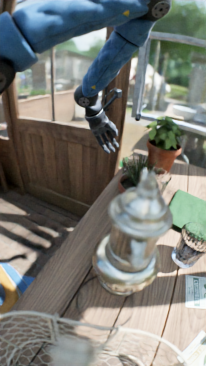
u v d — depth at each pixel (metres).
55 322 0.176
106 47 0.311
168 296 0.327
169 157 0.655
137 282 0.265
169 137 0.574
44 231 1.399
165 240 0.456
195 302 0.309
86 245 0.433
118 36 0.279
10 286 0.500
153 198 0.208
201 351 0.216
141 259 0.177
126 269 0.270
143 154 0.888
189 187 0.673
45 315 0.200
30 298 0.307
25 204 1.640
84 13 0.177
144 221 0.207
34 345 0.229
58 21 0.177
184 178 0.727
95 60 0.347
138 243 0.205
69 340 0.091
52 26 0.181
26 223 1.449
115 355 0.228
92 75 0.370
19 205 1.621
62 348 0.087
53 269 0.370
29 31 0.170
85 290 0.336
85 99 0.432
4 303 0.447
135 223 0.211
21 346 0.215
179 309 0.301
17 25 0.163
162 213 0.211
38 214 1.549
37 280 0.342
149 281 0.273
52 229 1.426
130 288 0.264
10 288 0.494
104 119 0.523
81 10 0.171
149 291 0.339
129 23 0.243
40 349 0.231
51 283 0.341
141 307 0.309
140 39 0.277
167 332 0.262
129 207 0.216
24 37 0.179
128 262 0.236
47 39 0.198
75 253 0.411
